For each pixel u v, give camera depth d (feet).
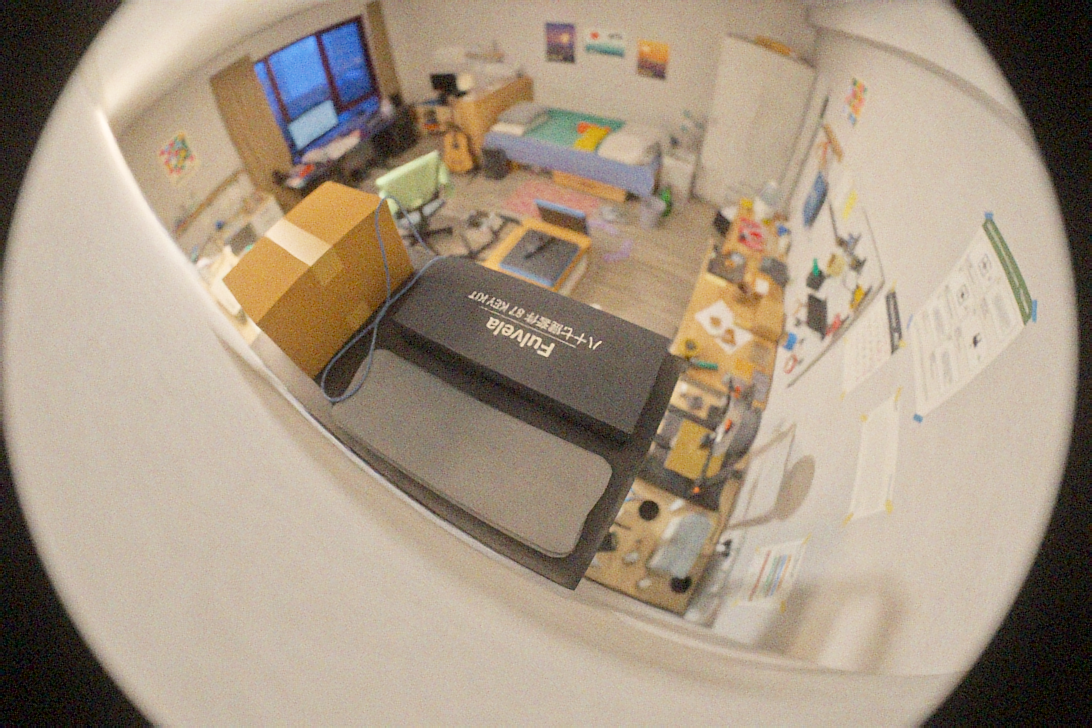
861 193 3.228
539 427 1.710
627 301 9.524
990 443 0.597
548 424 1.716
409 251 2.406
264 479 0.433
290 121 10.304
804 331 4.404
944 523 0.768
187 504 0.187
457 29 11.646
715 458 4.570
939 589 0.519
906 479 1.336
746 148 9.351
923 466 1.202
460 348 1.742
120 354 0.230
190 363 0.557
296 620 0.180
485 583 0.830
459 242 11.061
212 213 8.985
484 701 0.216
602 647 0.647
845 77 3.604
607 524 1.450
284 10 4.392
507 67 12.713
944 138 1.085
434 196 9.132
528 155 11.940
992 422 0.624
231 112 7.349
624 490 1.527
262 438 0.637
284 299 1.500
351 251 1.766
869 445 1.986
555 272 8.374
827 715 0.206
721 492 4.450
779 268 6.122
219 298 3.397
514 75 12.768
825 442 2.787
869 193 2.963
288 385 1.878
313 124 10.413
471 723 0.166
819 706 0.274
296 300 1.575
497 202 12.098
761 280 6.149
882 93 2.218
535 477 1.549
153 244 1.276
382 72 12.341
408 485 1.572
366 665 0.183
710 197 11.642
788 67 6.243
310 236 1.696
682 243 10.695
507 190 12.478
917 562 0.837
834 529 1.937
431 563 0.712
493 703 0.218
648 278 9.935
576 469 1.559
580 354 1.695
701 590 3.738
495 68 12.973
